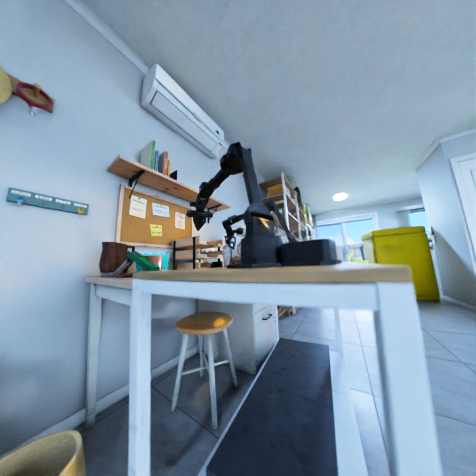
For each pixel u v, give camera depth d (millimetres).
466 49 1132
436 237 2471
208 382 980
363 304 154
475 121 1788
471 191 1876
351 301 159
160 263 696
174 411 776
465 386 804
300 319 2033
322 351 861
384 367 142
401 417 129
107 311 869
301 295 183
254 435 441
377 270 151
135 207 1057
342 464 428
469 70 1270
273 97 1512
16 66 668
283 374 697
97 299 778
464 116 1722
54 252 721
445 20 985
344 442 484
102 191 914
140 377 311
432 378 882
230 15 963
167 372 1084
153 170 994
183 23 988
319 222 5429
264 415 503
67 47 826
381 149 2286
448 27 1017
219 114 1677
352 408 616
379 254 2754
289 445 410
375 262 2833
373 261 2933
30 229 666
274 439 427
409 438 125
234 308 1173
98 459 567
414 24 1007
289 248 357
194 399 850
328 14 967
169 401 838
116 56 1046
